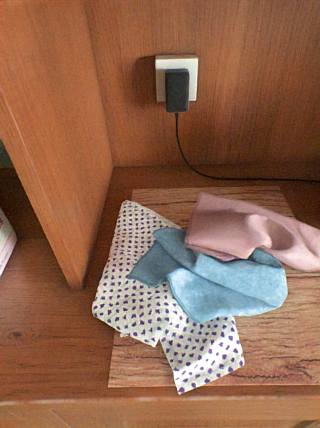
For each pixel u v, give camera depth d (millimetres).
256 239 380
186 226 472
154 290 354
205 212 489
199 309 337
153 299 340
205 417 348
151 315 322
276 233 422
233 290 358
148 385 295
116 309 338
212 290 360
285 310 354
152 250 419
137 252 418
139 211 482
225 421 381
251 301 351
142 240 438
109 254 413
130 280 370
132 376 301
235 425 387
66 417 339
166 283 364
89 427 379
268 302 350
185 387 290
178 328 332
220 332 318
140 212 480
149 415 339
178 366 295
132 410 322
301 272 396
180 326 333
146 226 458
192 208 506
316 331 333
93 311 345
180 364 297
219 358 308
